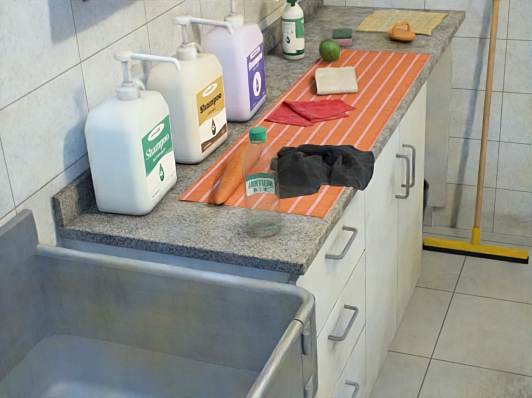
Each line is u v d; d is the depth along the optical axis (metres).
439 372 2.729
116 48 1.987
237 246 1.719
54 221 1.838
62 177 1.846
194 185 1.970
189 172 2.038
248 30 2.252
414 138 2.624
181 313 1.683
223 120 2.154
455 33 2.960
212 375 1.730
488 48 3.147
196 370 1.740
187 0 2.290
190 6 2.310
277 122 2.270
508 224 3.437
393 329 2.677
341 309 2.047
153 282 1.673
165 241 1.754
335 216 1.818
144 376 1.804
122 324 1.758
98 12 1.899
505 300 3.056
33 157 1.742
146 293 1.693
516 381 2.669
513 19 3.067
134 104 1.799
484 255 3.301
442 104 3.286
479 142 3.324
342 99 2.398
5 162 1.661
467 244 3.308
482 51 3.160
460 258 3.320
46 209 1.806
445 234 3.488
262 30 2.810
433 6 3.150
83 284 1.746
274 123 2.273
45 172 1.787
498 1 3.003
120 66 2.013
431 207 3.503
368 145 2.112
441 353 2.813
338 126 2.229
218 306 1.640
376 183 2.227
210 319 1.662
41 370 1.832
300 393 1.520
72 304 1.785
